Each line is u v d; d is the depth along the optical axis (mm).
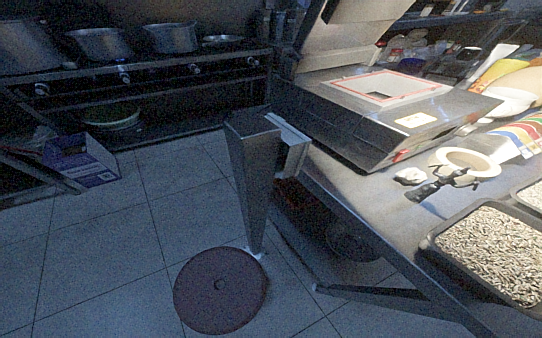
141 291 931
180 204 1304
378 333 811
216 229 1167
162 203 1312
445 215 323
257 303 556
